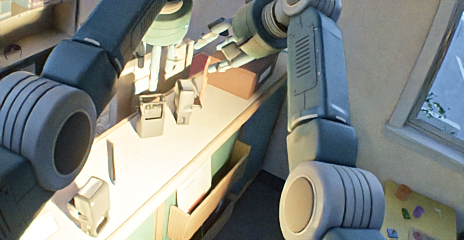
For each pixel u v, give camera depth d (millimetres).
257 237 2044
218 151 1376
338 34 489
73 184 738
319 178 348
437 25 1511
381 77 1779
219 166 1476
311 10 485
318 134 393
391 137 1873
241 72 1148
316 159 388
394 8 1597
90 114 323
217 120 1061
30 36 2578
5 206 226
